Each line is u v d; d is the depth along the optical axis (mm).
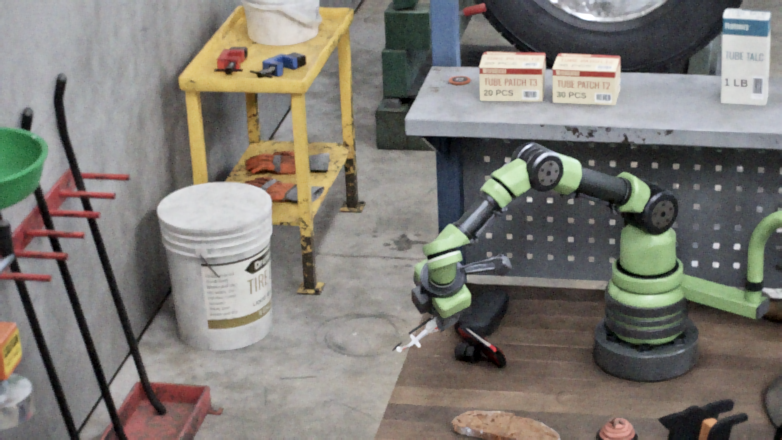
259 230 5047
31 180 3432
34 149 3552
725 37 3125
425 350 3309
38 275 4121
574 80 3170
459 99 3218
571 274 3538
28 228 4345
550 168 2957
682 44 6259
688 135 3080
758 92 3152
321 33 5601
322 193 5533
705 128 3076
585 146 3425
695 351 3222
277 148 5849
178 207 5090
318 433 4736
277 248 5704
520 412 3112
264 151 5830
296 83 5156
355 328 5233
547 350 3298
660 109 3155
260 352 5122
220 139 5885
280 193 5477
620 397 3147
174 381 4989
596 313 3417
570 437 3037
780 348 3282
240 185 5207
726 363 3240
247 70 5335
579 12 6302
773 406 3081
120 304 4696
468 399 3154
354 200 5924
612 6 6332
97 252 4840
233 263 5022
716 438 2924
